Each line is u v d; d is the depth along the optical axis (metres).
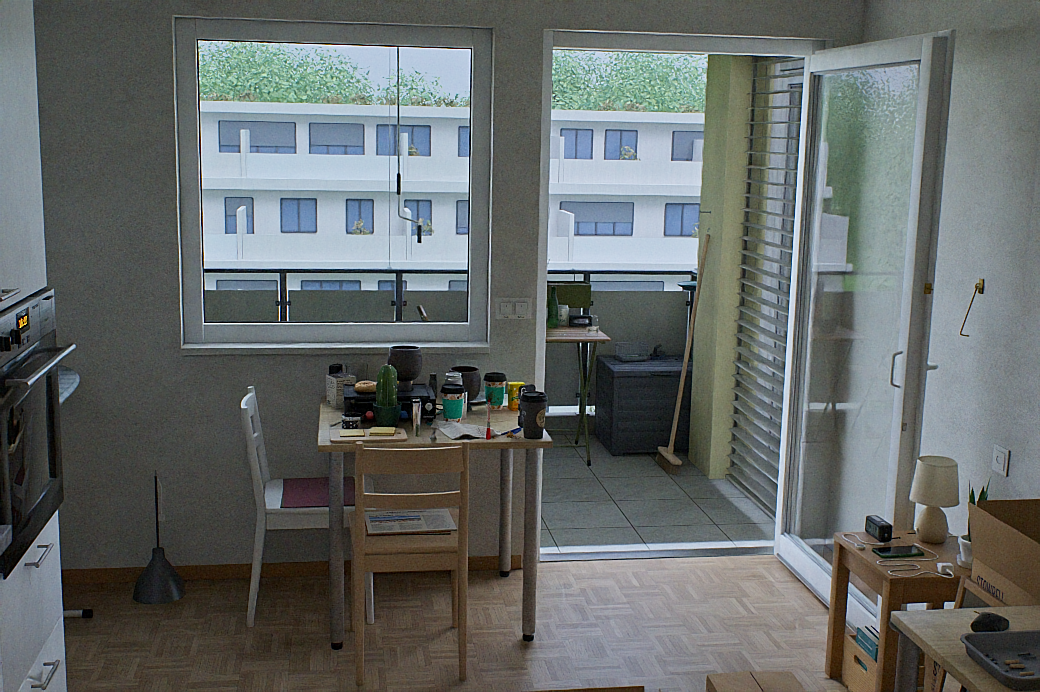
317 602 4.580
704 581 4.885
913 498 3.902
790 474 5.061
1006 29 3.762
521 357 4.824
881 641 3.647
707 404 6.375
